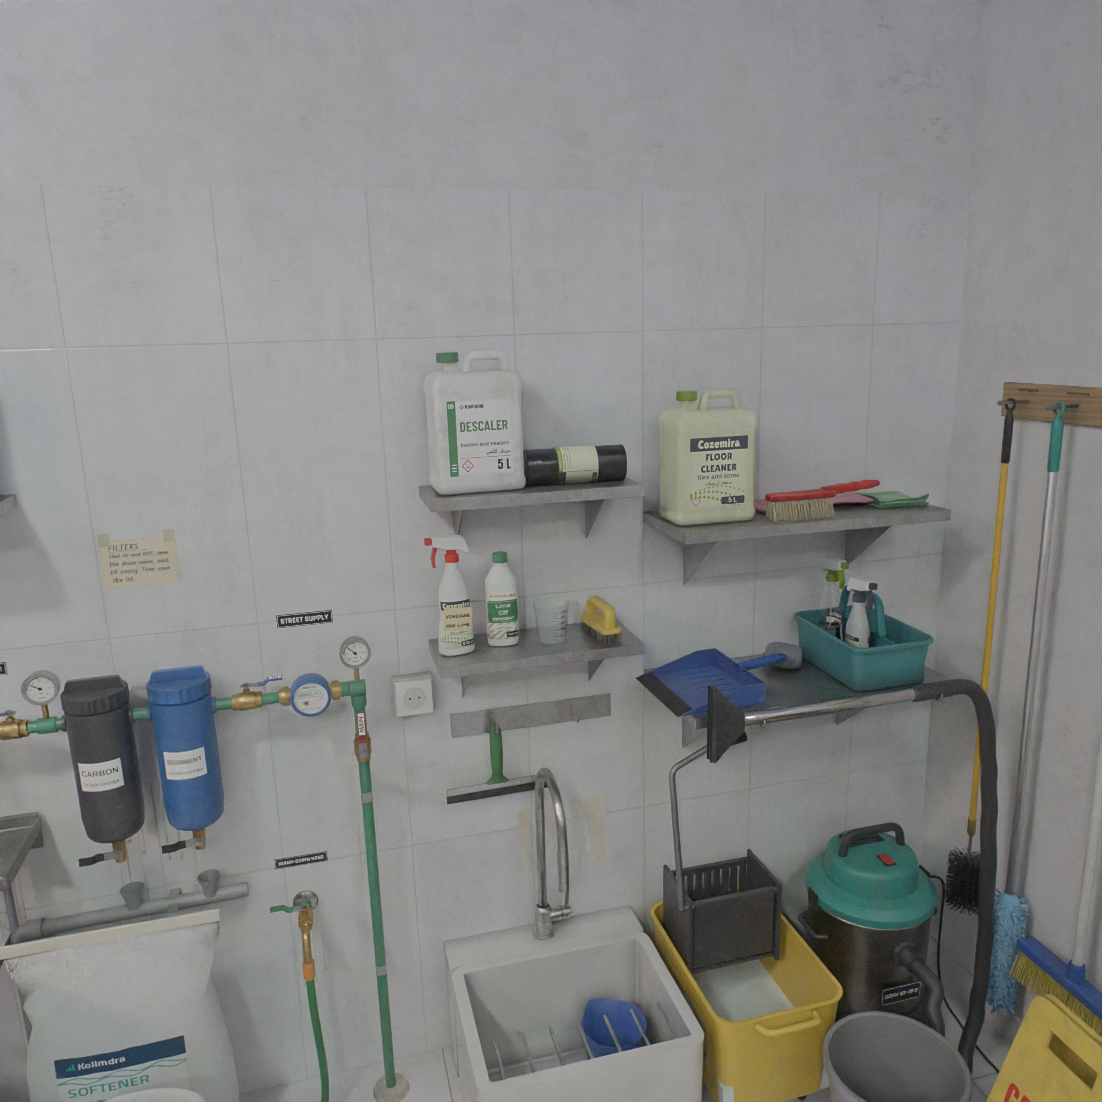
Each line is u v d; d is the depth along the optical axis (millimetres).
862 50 2041
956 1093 1845
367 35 1774
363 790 2004
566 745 2226
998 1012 2209
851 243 2129
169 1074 1875
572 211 1944
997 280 2120
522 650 1984
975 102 2139
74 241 1715
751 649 2303
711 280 2059
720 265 2057
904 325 2213
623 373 2054
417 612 2052
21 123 1659
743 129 2010
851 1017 1964
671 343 2068
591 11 1872
